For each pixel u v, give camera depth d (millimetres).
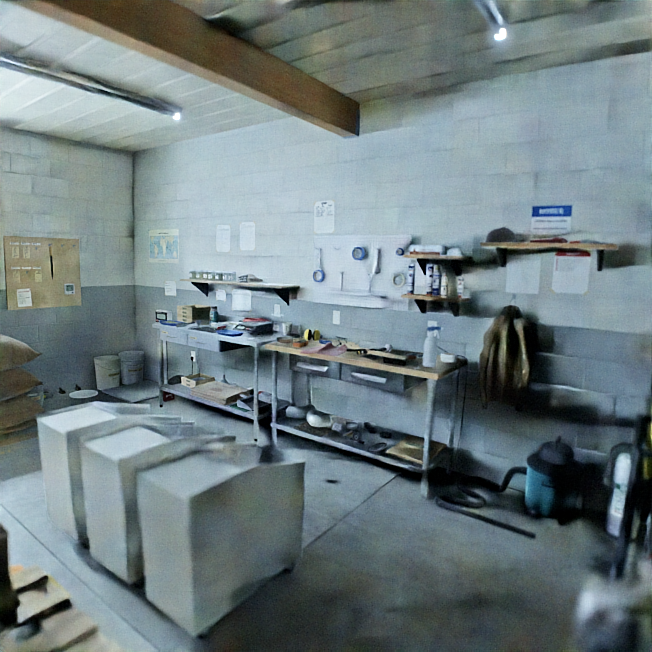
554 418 3034
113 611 1964
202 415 4578
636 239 2657
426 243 3456
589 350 2870
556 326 2974
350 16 2331
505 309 3102
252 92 2766
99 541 2122
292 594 2131
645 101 2551
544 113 2881
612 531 2599
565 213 2873
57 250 4981
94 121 4283
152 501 1791
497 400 3230
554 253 2936
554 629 1926
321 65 2961
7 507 2740
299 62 2923
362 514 2856
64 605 1825
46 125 4406
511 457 3230
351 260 3836
